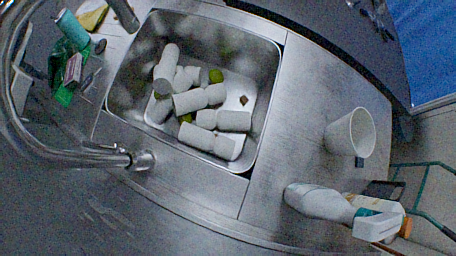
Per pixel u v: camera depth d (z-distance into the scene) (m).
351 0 0.557
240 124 0.564
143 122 0.604
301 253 0.275
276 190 0.364
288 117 0.391
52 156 0.095
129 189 0.281
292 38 0.428
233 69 0.646
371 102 0.407
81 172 0.212
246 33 0.436
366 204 0.245
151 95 0.641
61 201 0.113
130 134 0.376
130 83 0.488
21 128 0.052
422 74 0.371
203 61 0.666
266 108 0.416
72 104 0.386
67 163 0.120
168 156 0.371
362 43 0.506
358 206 0.265
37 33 0.312
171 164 0.368
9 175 0.055
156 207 0.273
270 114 0.391
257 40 0.445
